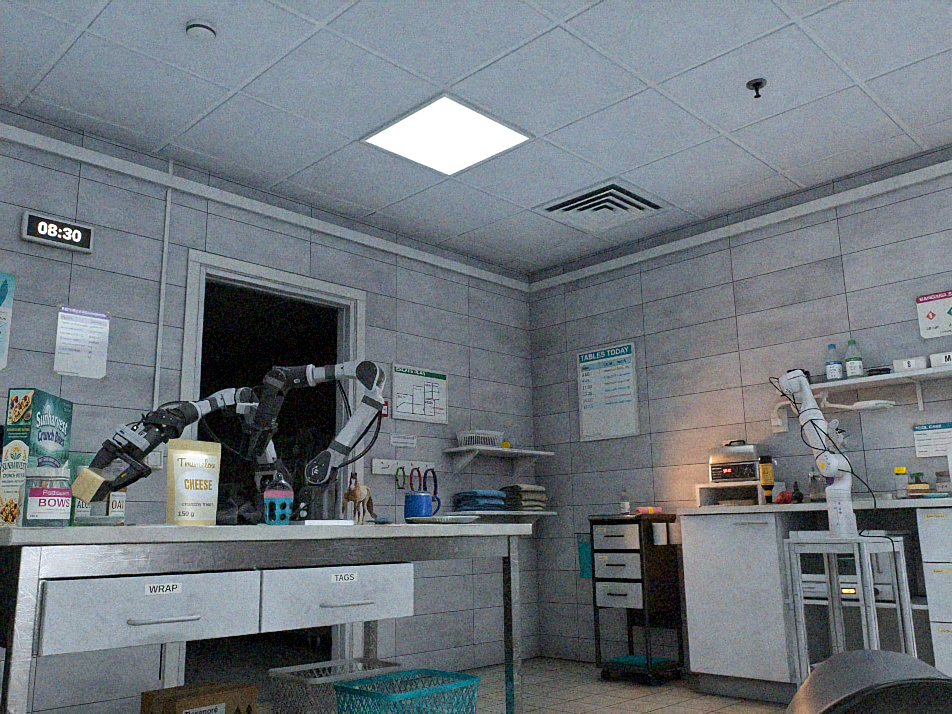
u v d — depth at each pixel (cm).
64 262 347.1
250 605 174.4
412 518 232.4
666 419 477.5
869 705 93.8
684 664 448.7
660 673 450.3
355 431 211.2
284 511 217.2
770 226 447.8
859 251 412.0
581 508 512.0
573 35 298.8
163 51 303.4
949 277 381.1
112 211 365.5
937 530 328.3
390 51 305.9
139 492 354.4
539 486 511.5
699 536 401.2
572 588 508.6
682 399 471.8
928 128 372.7
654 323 492.3
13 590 146.5
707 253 473.2
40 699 314.9
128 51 303.0
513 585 235.5
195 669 492.5
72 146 354.1
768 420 433.7
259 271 413.9
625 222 471.6
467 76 324.7
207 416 844.7
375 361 460.3
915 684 92.2
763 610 373.8
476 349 521.2
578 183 424.9
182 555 168.2
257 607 175.5
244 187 416.8
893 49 310.4
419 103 344.4
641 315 499.7
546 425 541.2
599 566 441.1
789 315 433.3
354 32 294.0
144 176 375.6
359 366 212.4
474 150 384.2
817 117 360.9
